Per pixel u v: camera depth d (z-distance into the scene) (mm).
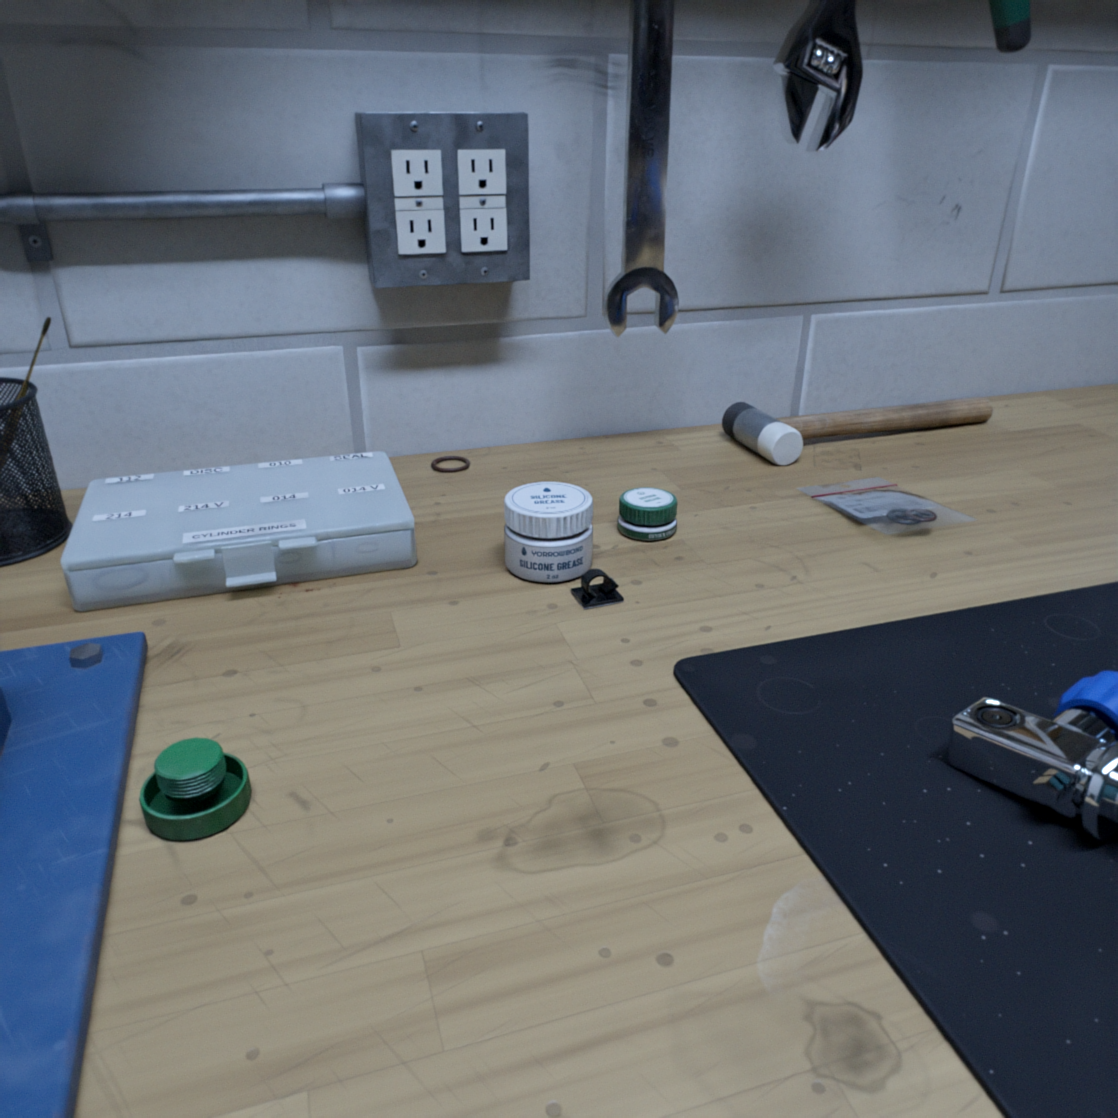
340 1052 288
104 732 411
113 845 357
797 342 838
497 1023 297
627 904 341
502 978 312
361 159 645
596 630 516
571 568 561
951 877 349
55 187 613
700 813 385
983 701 407
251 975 313
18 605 536
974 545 617
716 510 666
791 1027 297
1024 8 672
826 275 817
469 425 775
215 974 313
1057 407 894
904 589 561
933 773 403
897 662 482
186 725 436
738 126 735
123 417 688
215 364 692
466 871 355
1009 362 923
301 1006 302
